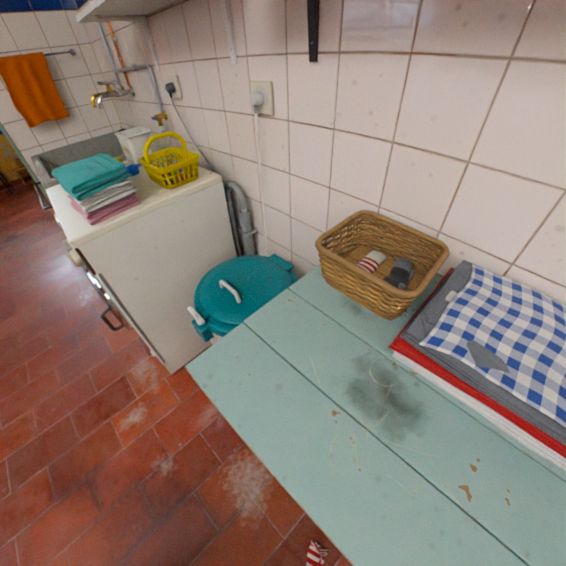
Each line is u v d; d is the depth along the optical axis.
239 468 0.962
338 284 0.545
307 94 0.569
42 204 1.089
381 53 0.418
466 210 0.461
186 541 0.795
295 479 0.311
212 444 1.028
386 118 0.477
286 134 0.684
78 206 0.711
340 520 0.277
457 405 0.365
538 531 0.252
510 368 0.324
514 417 0.307
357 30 0.421
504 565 0.236
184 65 0.824
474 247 0.487
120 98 1.409
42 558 0.749
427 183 0.490
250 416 0.372
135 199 0.760
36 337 1.440
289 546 0.783
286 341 0.464
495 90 0.338
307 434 0.351
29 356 1.343
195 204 0.884
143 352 1.357
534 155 0.345
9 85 1.123
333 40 0.459
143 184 0.889
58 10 1.145
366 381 0.403
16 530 0.800
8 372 1.271
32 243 2.227
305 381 0.409
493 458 0.310
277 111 0.660
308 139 0.643
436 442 0.331
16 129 1.266
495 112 0.352
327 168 0.652
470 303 0.409
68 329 1.479
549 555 0.237
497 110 0.349
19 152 1.321
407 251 0.558
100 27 1.095
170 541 0.795
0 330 1.485
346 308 0.511
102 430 1.064
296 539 0.796
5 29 1.053
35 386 1.212
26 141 1.323
